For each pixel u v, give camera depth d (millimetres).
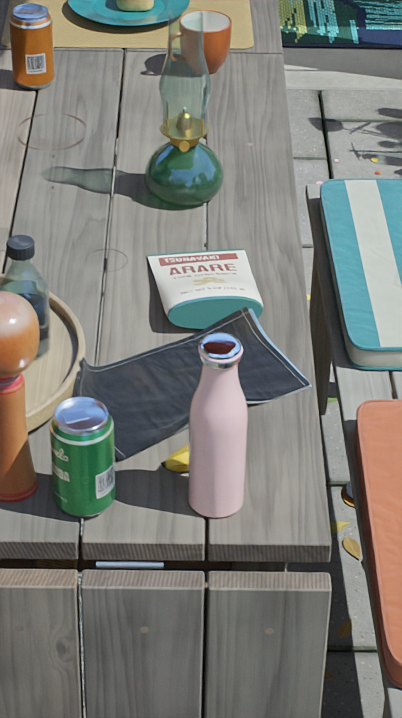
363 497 2056
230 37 2403
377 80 4064
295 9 4410
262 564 1657
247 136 2268
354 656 2428
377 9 4420
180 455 1641
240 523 1593
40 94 2366
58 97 2359
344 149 3759
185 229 2056
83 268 1975
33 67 2345
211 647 1611
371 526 1958
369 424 2123
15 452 1581
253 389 1769
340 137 3808
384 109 3932
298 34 4275
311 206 2679
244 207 2104
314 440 1704
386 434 2105
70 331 1817
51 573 1576
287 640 1605
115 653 1616
